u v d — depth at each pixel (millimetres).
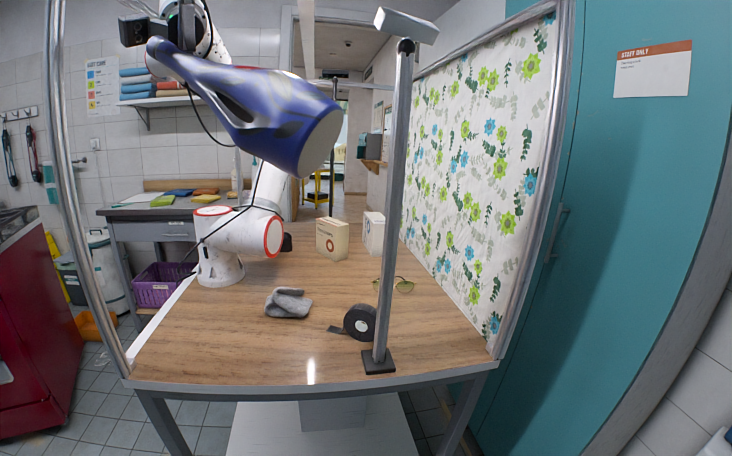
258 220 686
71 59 1298
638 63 399
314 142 256
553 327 673
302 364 498
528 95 441
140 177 1696
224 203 1454
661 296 391
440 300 750
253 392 442
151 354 461
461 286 706
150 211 1286
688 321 421
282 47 1600
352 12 1595
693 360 510
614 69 458
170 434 466
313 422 881
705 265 359
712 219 315
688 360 525
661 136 381
